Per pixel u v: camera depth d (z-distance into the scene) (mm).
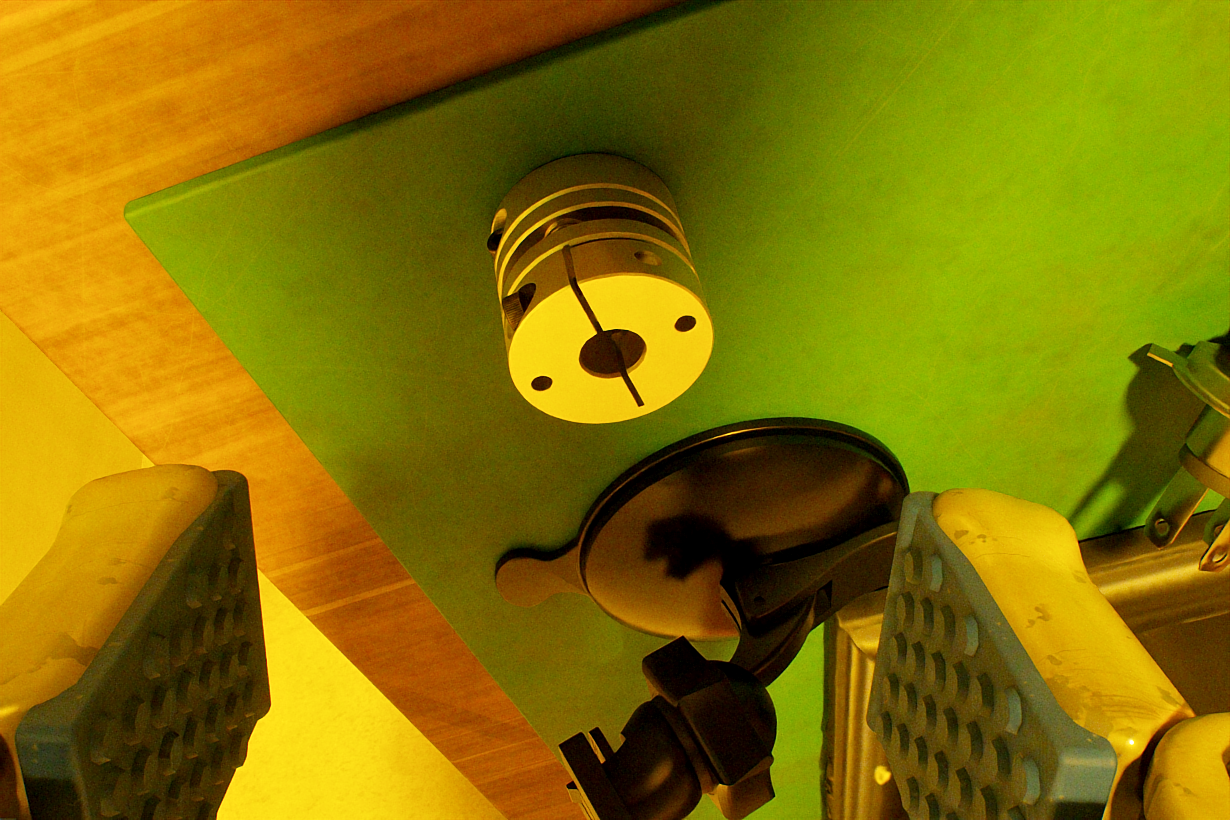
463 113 173
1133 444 268
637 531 245
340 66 169
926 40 177
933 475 265
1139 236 217
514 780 361
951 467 263
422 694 311
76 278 189
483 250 194
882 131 188
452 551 257
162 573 81
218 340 205
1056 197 206
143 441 221
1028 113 190
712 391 230
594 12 169
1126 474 278
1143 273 224
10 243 182
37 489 890
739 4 167
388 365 210
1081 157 199
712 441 237
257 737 840
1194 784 65
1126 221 213
